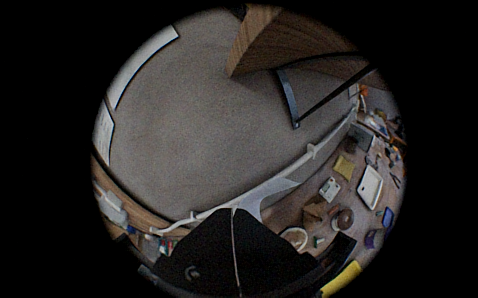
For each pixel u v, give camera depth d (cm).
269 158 21.8
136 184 9.5
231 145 16.7
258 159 20.8
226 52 5.7
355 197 16.6
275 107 15.0
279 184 8.6
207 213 22.1
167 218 22.3
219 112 12.5
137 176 9.2
